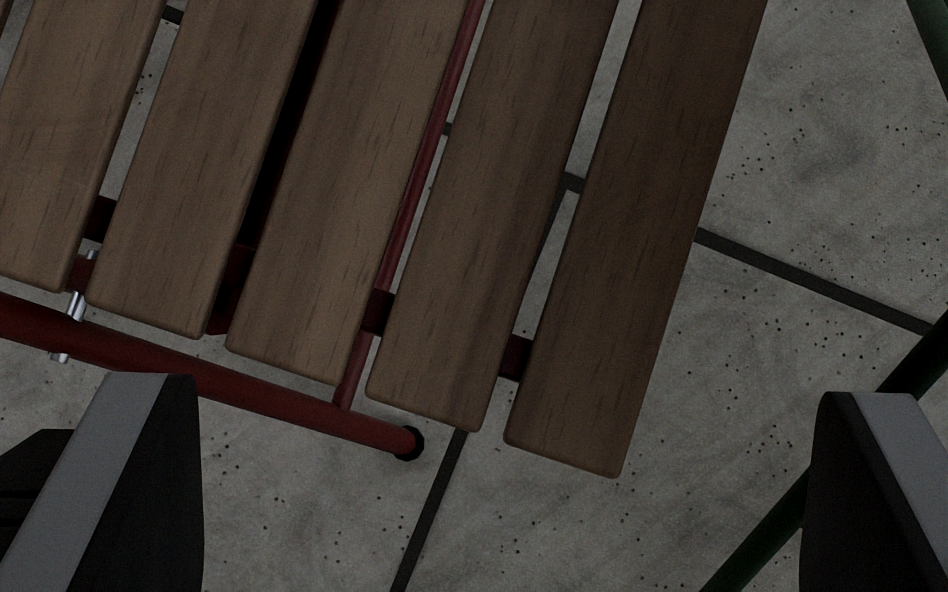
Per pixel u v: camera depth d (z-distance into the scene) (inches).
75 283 25.73
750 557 35.14
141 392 4.71
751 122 40.36
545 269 39.73
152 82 39.65
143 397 4.68
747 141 40.31
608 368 21.15
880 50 40.71
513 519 39.07
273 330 20.96
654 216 21.38
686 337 39.74
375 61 21.39
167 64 21.26
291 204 21.14
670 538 39.22
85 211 21.04
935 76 40.72
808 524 5.11
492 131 21.38
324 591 38.66
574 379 21.11
